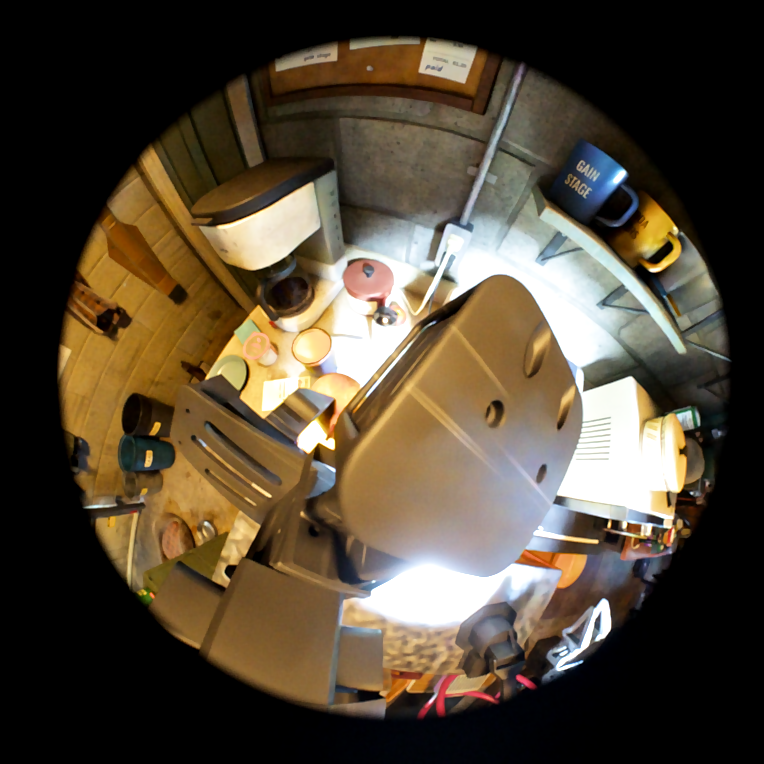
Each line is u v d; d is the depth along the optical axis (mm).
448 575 373
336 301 520
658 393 362
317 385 193
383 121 197
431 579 367
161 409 858
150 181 284
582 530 418
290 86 123
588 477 340
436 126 188
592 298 319
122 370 620
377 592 344
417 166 264
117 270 408
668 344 245
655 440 211
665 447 182
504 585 363
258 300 325
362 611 319
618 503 232
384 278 451
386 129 211
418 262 476
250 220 193
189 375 1208
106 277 356
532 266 345
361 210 391
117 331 530
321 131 227
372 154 262
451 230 321
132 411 715
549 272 334
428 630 306
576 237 163
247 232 205
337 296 527
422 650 276
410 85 124
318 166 222
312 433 299
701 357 175
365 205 380
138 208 352
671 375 286
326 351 349
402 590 351
